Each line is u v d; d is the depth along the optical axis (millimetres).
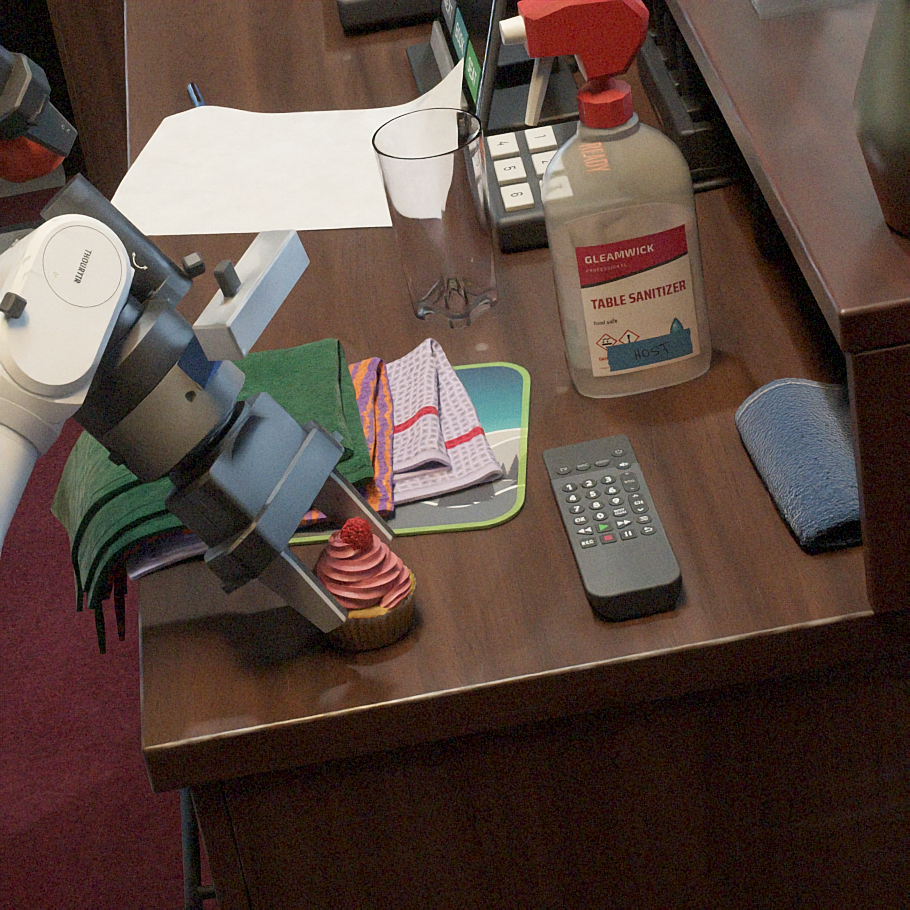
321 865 1597
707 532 1636
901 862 1637
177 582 1683
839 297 1454
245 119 2267
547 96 2191
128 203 2172
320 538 1695
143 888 2810
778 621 1547
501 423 1779
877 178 1486
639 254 1737
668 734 1575
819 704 1574
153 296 1557
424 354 1820
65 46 3756
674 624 1561
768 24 1779
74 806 2948
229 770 1552
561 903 1628
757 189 1884
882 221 1520
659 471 1704
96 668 3168
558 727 1565
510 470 1727
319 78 2327
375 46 2368
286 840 1586
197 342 1502
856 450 1492
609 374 1778
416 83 2263
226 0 2520
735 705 1569
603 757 1578
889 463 1488
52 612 3285
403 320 1929
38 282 1481
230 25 2465
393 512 1707
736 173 2044
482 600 1613
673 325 1766
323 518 1695
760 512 1646
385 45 2366
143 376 1515
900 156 1458
